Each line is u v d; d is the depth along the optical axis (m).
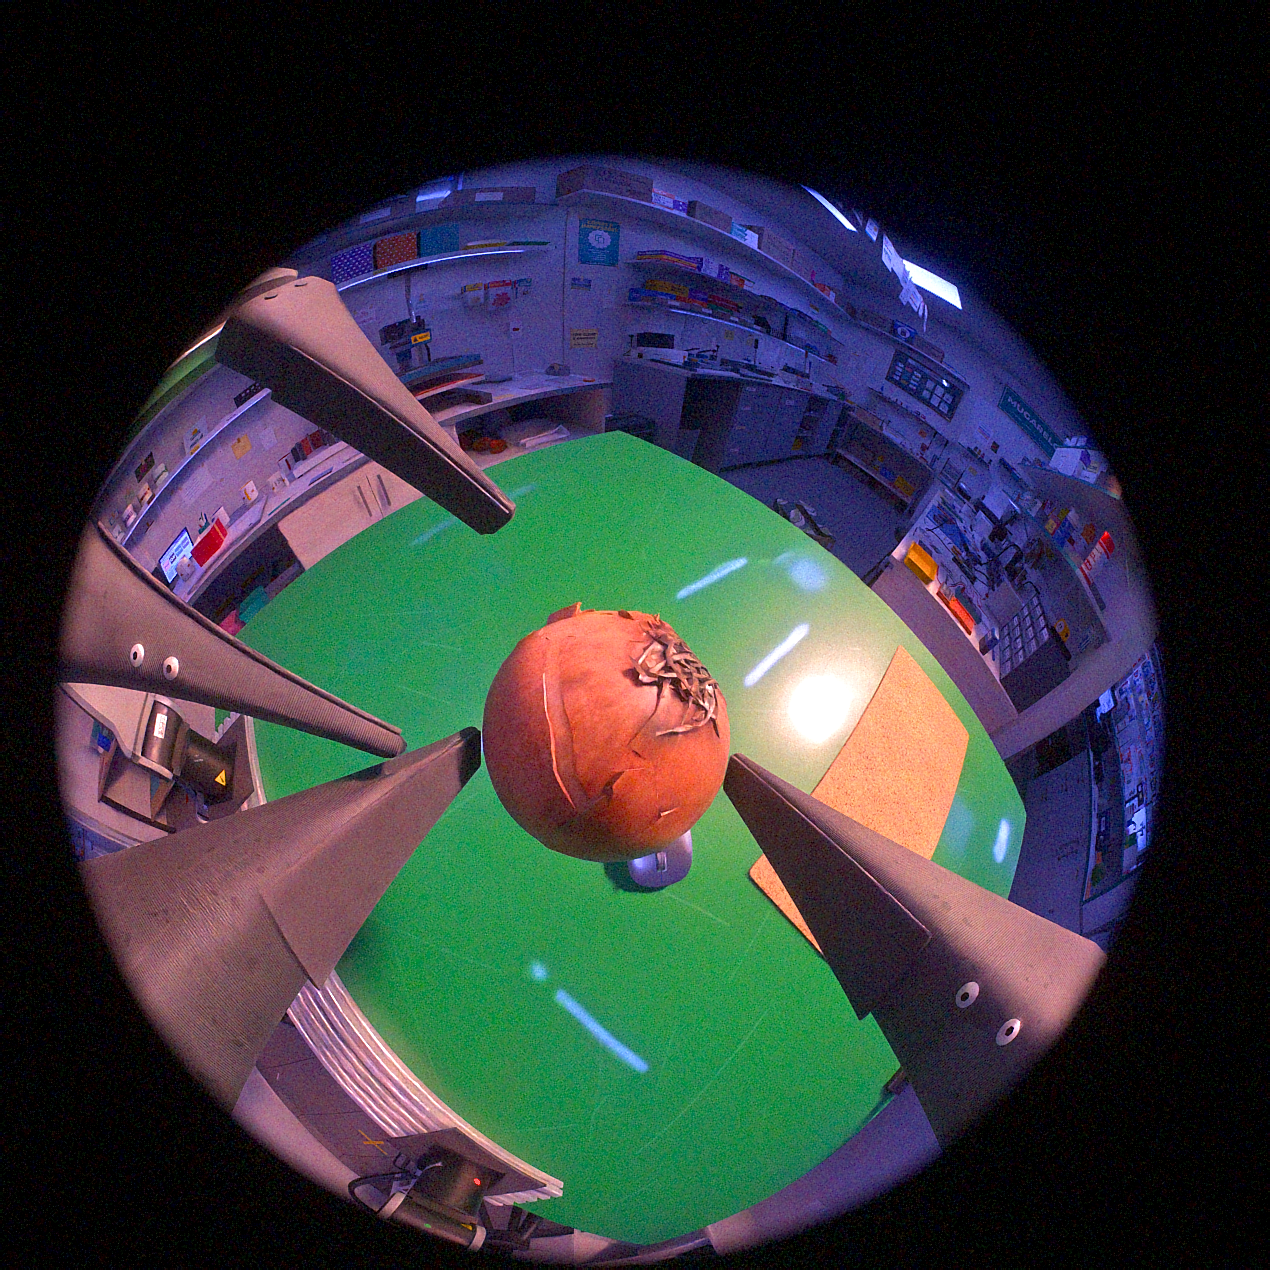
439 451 0.054
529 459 0.583
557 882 0.273
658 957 0.247
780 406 1.823
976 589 0.784
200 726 0.768
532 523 0.474
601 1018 0.218
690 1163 0.114
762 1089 0.170
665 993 0.231
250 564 1.005
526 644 0.085
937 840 0.284
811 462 2.791
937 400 1.328
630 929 0.258
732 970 0.240
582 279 0.810
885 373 1.623
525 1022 0.212
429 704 0.338
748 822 0.079
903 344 1.027
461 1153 0.092
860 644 0.410
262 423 0.534
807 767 0.328
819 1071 0.170
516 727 0.073
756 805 0.077
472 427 1.429
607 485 0.535
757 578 0.446
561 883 0.273
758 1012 0.218
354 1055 0.141
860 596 0.459
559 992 0.228
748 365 1.500
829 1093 0.148
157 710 0.120
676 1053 0.201
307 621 0.385
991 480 1.403
